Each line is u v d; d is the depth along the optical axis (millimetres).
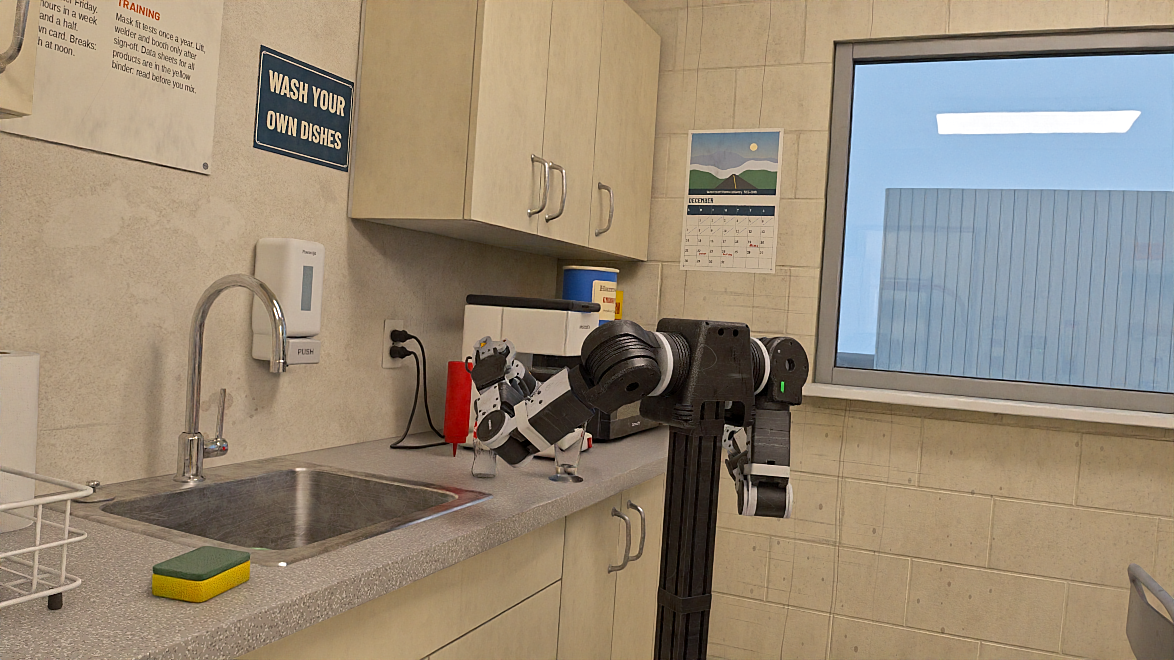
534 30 1952
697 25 2682
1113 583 2198
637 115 2570
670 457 1368
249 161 1626
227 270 1595
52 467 1297
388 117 1847
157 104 1422
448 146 1783
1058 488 2257
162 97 1430
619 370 1219
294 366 1776
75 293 1316
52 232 1274
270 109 1661
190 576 885
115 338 1387
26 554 993
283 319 1371
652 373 1248
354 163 1884
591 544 1788
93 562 987
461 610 1326
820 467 2516
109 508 1256
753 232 2602
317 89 1777
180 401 1516
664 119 2724
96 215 1340
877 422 2452
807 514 2530
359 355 1967
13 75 893
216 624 833
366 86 1872
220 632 830
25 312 1243
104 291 1363
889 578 2432
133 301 1414
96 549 1037
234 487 1483
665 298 2717
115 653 745
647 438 2367
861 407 2470
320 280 1693
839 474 2493
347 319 1920
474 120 1760
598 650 1865
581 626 1768
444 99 1788
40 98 1234
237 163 1599
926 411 2397
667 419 1305
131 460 1429
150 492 1342
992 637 2318
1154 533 2161
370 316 1994
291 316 1626
